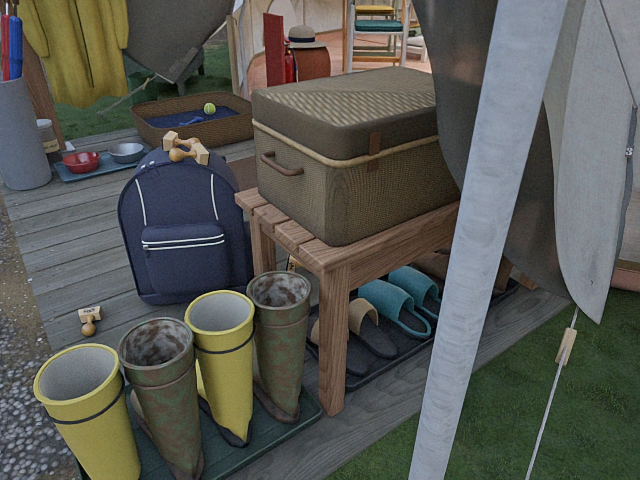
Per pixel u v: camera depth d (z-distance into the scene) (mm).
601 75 1158
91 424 702
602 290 1085
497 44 221
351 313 1262
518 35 212
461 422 1065
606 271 1093
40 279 1508
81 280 1505
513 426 1056
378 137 778
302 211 891
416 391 1134
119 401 737
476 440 1026
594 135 1138
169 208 1207
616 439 1029
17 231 1759
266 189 990
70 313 1369
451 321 308
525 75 219
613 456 995
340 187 786
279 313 841
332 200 802
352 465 976
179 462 886
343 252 842
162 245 1225
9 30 1806
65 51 2177
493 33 223
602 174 1130
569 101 1096
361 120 766
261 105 892
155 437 853
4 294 1443
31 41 2101
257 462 977
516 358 1231
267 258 1115
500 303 1414
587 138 1127
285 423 1052
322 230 852
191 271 1279
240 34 2793
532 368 1202
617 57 1169
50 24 2113
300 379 994
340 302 896
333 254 836
